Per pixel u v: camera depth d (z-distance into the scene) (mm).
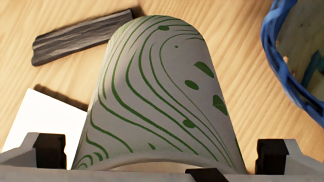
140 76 237
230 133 228
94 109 237
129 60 251
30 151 204
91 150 210
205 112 224
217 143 211
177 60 249
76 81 413
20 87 423
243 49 391
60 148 213
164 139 201
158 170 282
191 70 247
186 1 407
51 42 413
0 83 427
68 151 396
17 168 173
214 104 235
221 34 397
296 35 312
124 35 276
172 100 222
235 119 383
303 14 308
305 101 261
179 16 406
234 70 390
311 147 368
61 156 215
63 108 403
